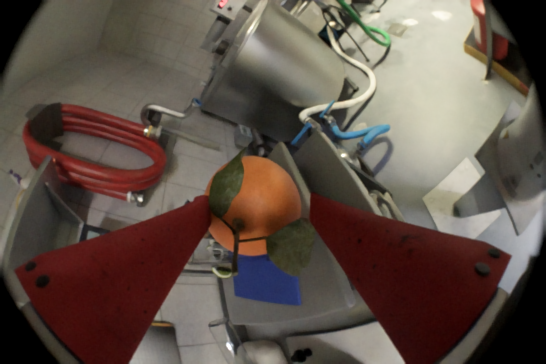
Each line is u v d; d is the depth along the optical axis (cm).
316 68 102.3
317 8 120.5
